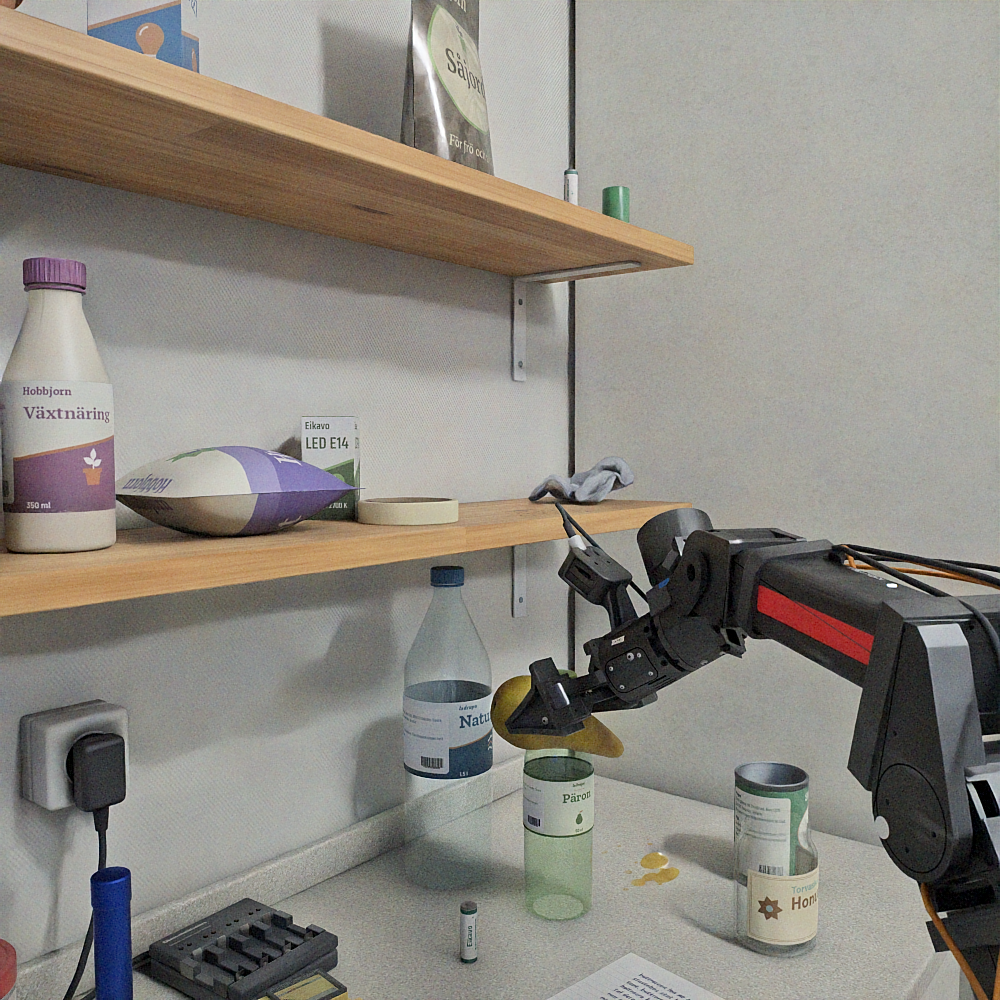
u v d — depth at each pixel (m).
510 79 1.166
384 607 1.023
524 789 0.880
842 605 0.507
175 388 0.816
